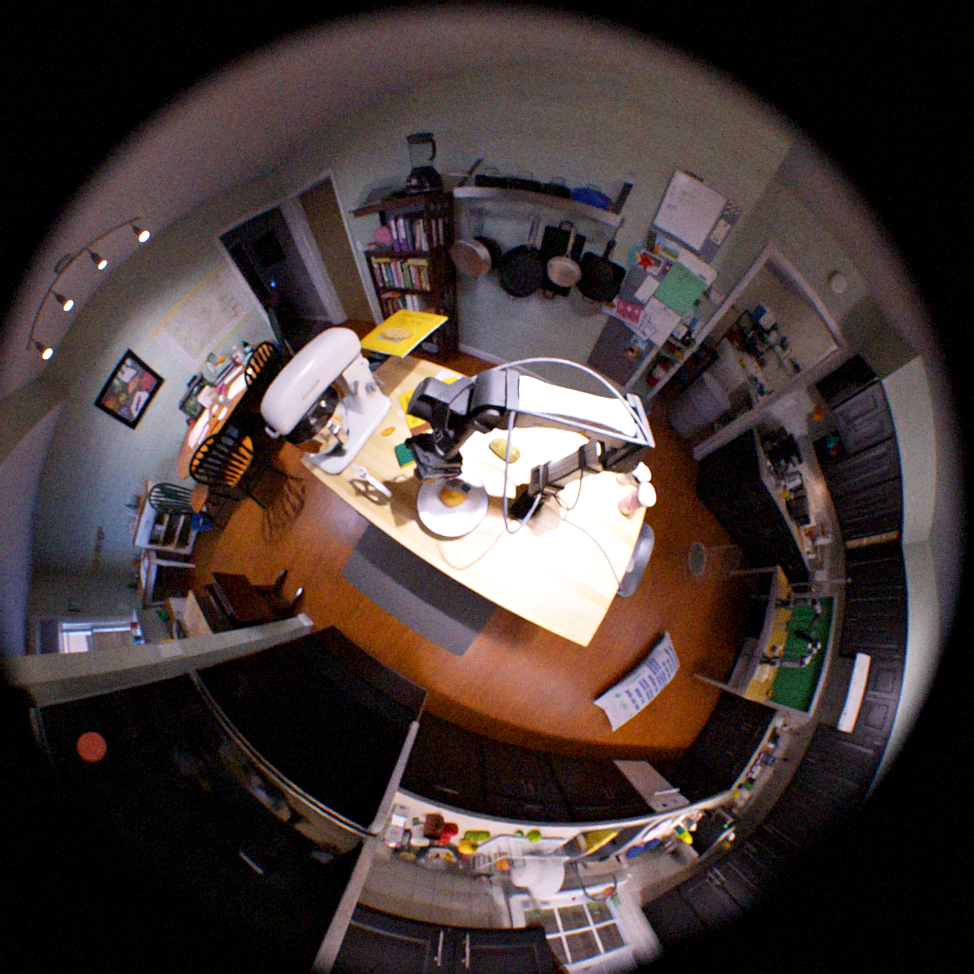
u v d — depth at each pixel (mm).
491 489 719
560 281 829
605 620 1405
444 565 659
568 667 1314
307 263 1295
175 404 881
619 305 865
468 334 1841
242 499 1667
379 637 1392
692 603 1371
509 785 581
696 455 1748
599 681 1254
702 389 1292
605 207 321
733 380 1318
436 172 364
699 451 1690
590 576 643
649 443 256
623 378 1338
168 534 1152
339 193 507
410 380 842
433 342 1993
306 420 660
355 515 1632
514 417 299
